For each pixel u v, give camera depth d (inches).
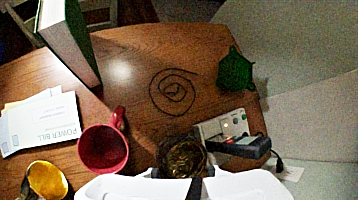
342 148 4.70
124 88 11.25
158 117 11.44
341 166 4.26
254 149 5.70
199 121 12.40
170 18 54.03
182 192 3.69
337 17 4.10
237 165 12.37
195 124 12.21
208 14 63.25
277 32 11.32
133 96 11.30
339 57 5.14
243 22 15.67
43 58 9.50
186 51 14.07
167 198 3.40
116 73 11.37
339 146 5.06
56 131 8.23
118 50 11.96
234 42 17.29
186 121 12.04
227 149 7.96
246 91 15.35
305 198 4.98
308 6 6.44
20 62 8.48
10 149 6.15
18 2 6.99
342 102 4.99
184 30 14.90
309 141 8.62
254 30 14.47
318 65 7.59
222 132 11.33
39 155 7.45
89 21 43.11
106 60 11.40
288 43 10.43
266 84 15.25
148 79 12.06
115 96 10.87
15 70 8.13
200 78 13.65
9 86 7.59
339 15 3.83
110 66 11.37
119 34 12.43
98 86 10.64
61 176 7.57
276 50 12.33
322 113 7.14
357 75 3.34
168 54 13.33
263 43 13.87
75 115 9.08
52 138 7.96
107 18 45.59
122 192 3.70
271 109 13.83
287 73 11.69
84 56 5.78
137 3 51.75
